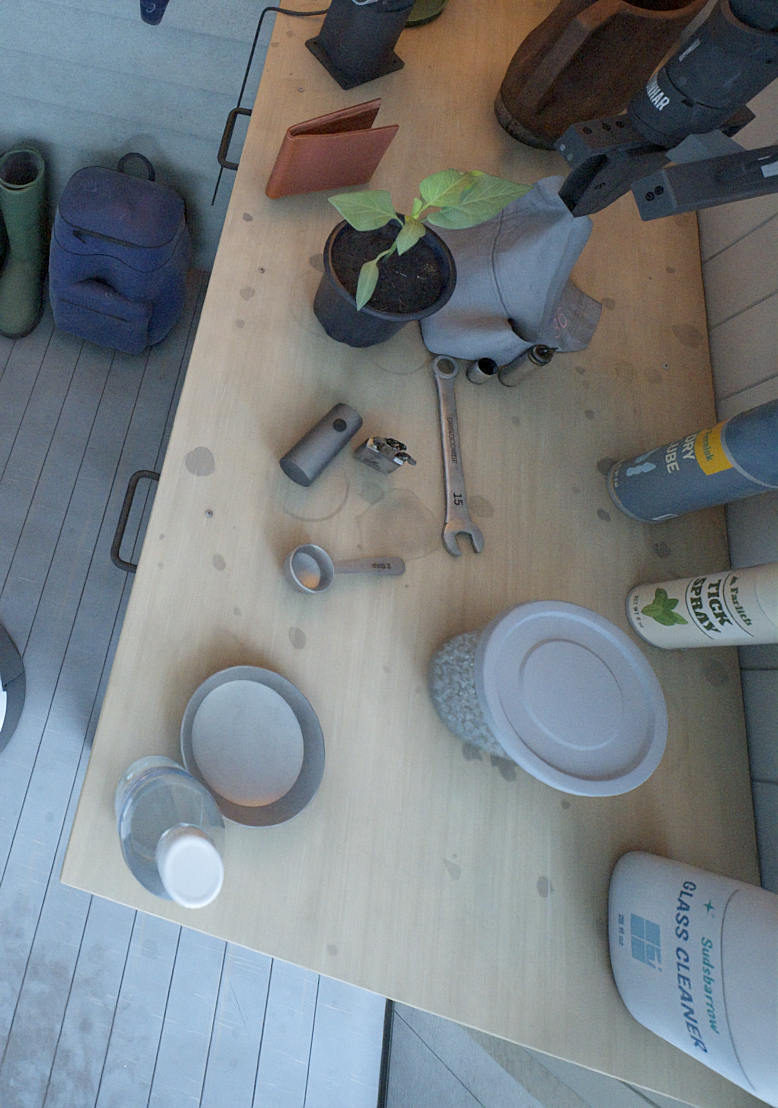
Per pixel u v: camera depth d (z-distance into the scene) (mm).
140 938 1204
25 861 1250
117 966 1188
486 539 600
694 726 540
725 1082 453
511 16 873
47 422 1602
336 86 823
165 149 1432
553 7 880
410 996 471
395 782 524
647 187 469
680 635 530
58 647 1400
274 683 540
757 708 539
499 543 599
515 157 778
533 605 470
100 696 1363
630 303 699
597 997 471
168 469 626
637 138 497
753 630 472
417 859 504
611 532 603
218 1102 1116
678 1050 460
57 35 1251
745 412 502
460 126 797
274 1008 1165
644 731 442
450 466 621
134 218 1321
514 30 862
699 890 431
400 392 658
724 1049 390
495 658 456
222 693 547
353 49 797
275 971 1185
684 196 456
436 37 857
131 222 1319
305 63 838
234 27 1134
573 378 664
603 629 464
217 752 530
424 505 613
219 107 1297
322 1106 1114
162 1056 1139
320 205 750
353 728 539
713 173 461
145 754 532
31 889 1233
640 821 514
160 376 1651
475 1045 937
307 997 1171
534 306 627
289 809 501
